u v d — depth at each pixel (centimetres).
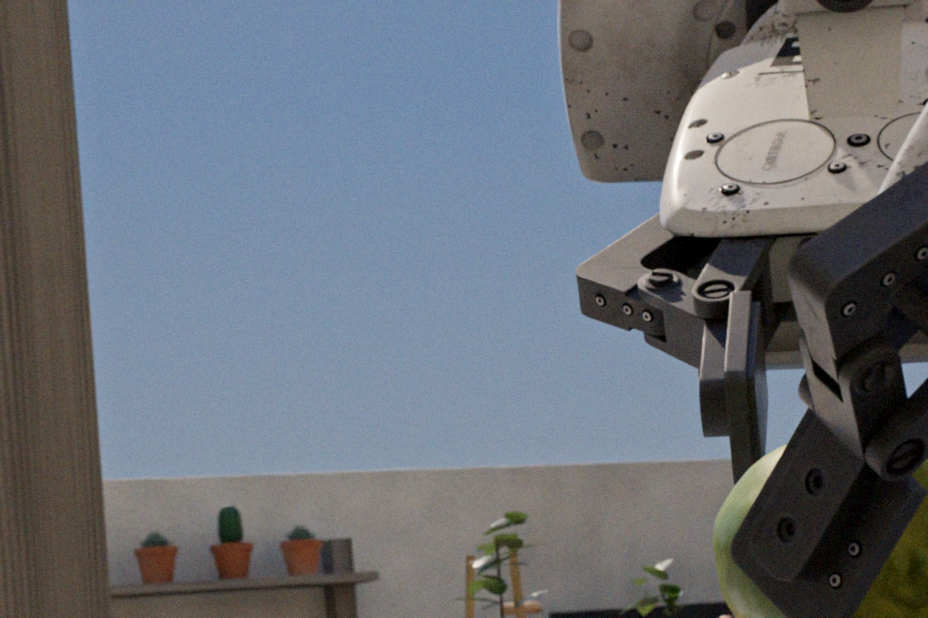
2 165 234.3
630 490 624.2
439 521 599.4
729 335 64.3
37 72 236.8
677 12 78.3
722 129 71.9
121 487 564.4
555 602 611.3
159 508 567.9
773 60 74.5
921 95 71.4
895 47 70.9
